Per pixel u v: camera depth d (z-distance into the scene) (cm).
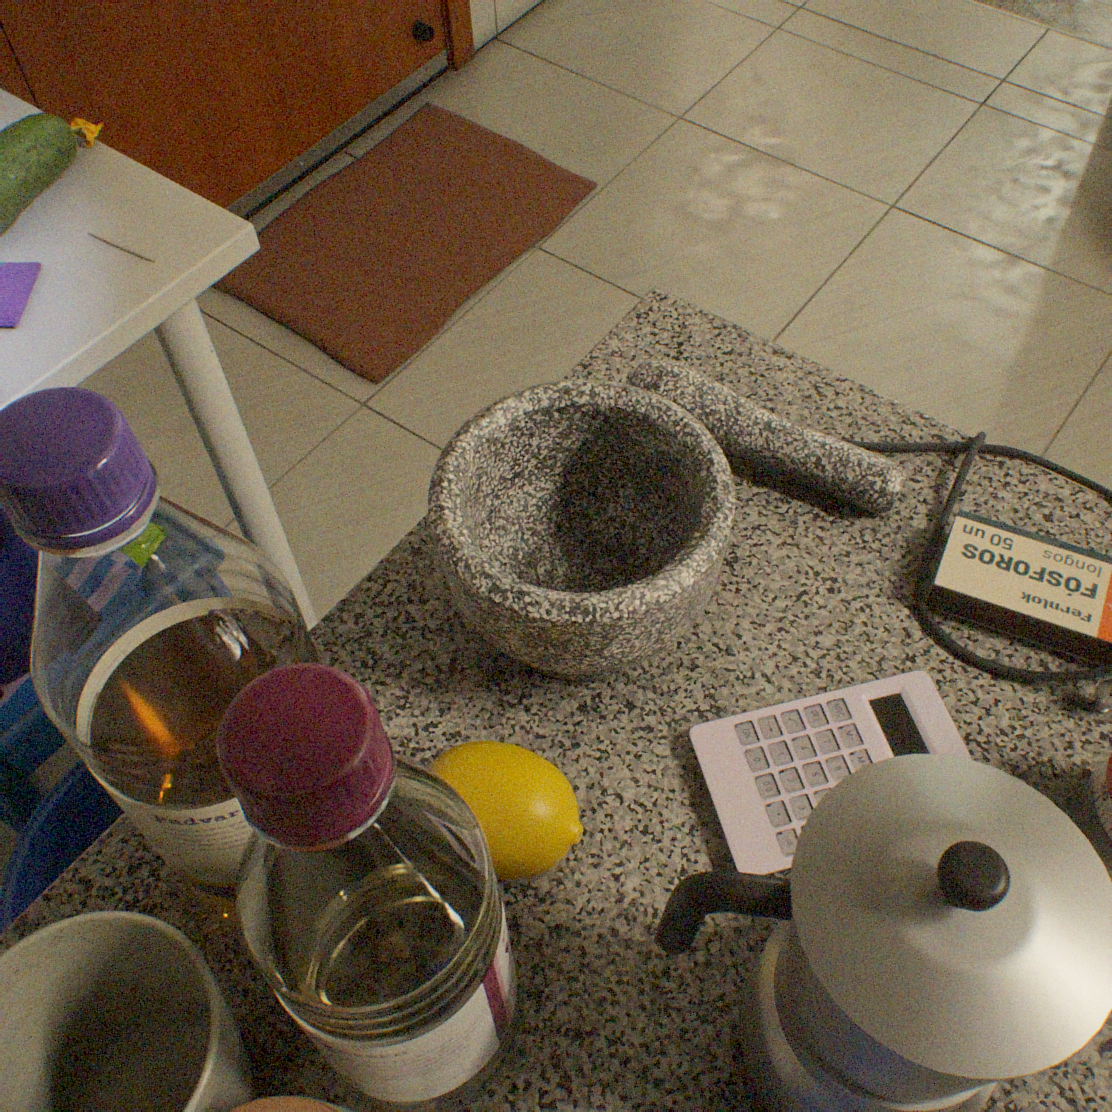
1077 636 53.9
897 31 240.4
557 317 193.9
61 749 149.1
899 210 209.3
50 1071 42.0
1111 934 31.9
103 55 169.1
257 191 205.3
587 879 48.9
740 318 193.7
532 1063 44.9
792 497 60.5
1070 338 190.7
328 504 171.5
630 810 50.7
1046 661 54.9
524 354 189.0
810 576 57.7
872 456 58.5
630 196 211.4
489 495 53.3
